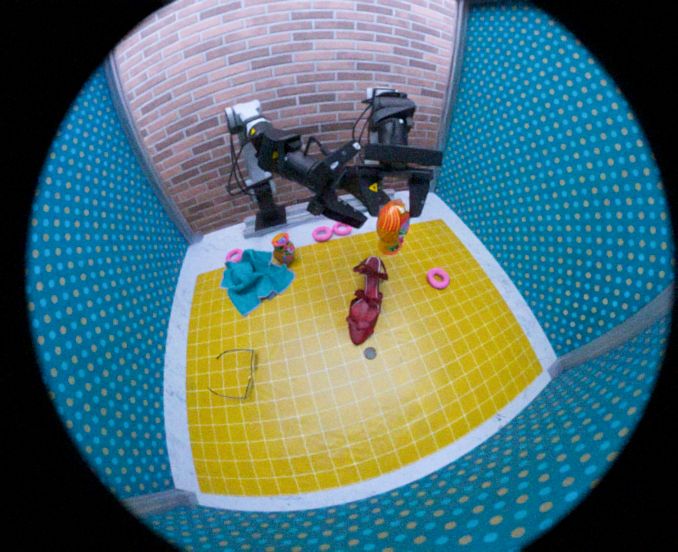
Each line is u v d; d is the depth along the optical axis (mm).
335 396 392
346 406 378
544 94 222
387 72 759
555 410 207
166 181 812
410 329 489
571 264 331
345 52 628
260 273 554
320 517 188
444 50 643
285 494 241
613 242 192
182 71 413
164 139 631
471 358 430
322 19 447
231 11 270
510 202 501
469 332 474
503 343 444
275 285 567
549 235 389
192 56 378
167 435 271
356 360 444
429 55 677
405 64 725
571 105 170
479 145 535
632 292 145
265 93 703
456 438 313
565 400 207
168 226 555
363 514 183
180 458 242
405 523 133
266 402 375
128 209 339
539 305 461
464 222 755
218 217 1171
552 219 366
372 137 579
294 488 253
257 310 522
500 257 607
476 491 144
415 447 313
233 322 496
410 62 715
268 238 701
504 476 141
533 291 482
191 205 1013
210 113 664
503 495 103
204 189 979
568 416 157
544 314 442
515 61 230
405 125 292
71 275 140
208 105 626
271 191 642
